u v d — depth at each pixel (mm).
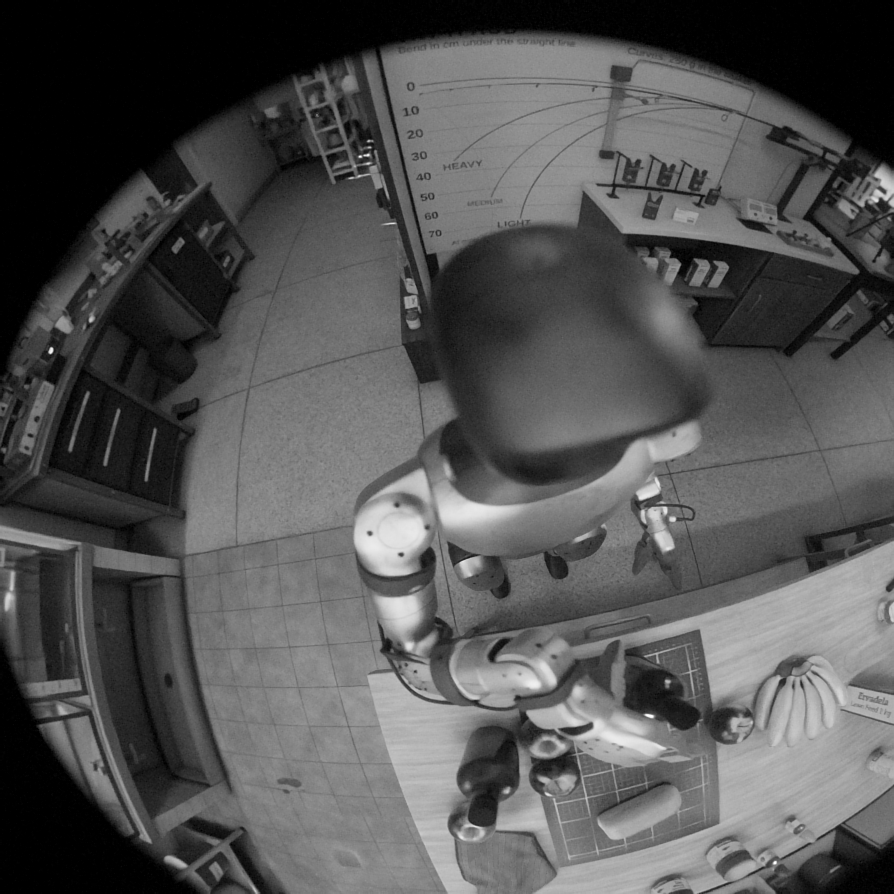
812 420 1563
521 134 710
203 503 1447
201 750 1023
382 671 499
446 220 1077
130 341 1361
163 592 1286
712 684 478
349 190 2271
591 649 498
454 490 282
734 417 1552
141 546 1385
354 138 2052
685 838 396
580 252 99
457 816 378
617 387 105
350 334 1687
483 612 1334
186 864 555
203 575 1351
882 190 1867
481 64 406
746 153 707
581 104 581
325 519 1426
